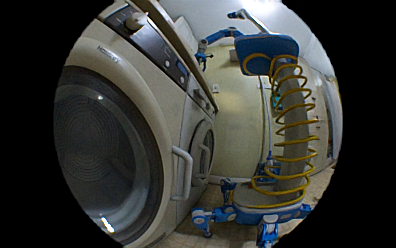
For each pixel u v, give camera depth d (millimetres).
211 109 776
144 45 137
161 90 227
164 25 166
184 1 409
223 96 1068
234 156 893
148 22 115
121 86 91
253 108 913
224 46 1221
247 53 339
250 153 836
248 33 833
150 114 147
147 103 137
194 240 156
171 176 197
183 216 325
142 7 67
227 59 1148
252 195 278
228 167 889
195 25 882
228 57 1149
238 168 847
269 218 105
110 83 76
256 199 238
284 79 233
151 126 155
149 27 125
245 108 948
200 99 509
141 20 79
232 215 201
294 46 138
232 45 1170
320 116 413
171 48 235
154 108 153
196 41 1162
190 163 197
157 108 162
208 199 586
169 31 195
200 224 188
